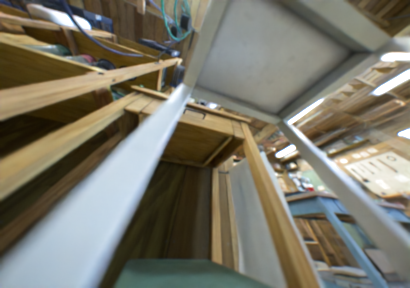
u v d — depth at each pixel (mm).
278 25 216
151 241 371
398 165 2165
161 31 1864
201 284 185
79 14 953
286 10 202
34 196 368
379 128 2549
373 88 2261
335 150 3028
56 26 641
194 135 463
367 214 150
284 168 4245
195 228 433
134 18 1750
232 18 212
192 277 212
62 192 344
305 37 227
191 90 259
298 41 232
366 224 148
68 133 223
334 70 264
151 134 114
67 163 468
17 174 159
